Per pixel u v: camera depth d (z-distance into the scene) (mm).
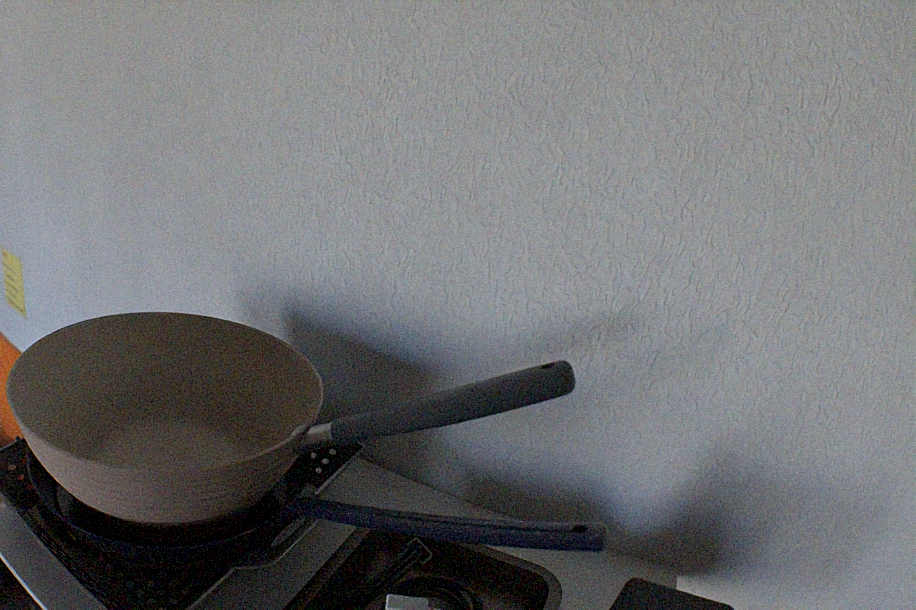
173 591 352
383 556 456
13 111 775
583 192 443
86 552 351
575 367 488
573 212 451
